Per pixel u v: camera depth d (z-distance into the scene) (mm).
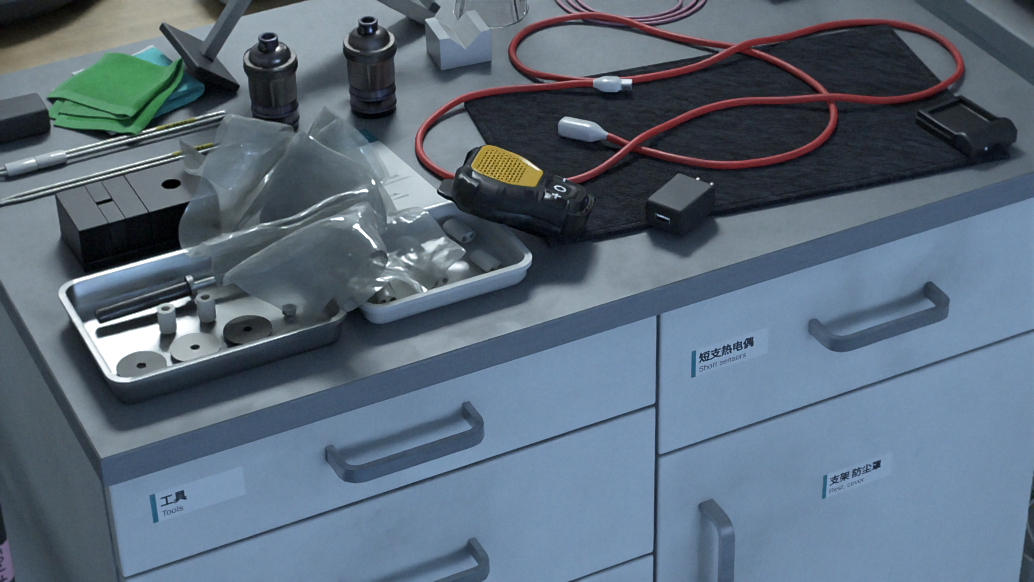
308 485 1692
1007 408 2011
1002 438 2029
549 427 1773
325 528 1722
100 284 1690
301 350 1639
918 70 1949
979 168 1827
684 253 1738
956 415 1984
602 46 2006
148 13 2140
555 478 1804
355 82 1897
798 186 1803
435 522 1770
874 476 1976
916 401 1951
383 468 1667
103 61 1979
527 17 2053
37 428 1819
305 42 2024
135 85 1941
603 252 1742
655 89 1933
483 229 1765
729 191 1799
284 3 2150
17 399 1872
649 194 1798
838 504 1974
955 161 1828
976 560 2102
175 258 1708
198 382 1613
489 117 1901
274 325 1672
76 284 1681
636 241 1753
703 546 1923
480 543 1803
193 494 1647
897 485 1997
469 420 1715
